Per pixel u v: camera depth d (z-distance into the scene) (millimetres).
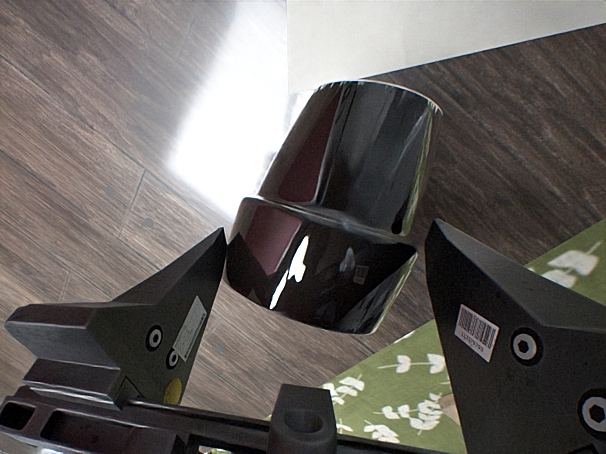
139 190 248
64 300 360
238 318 291
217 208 235
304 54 168
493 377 72
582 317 58
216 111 198
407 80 162
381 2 149
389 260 98
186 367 112
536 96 150
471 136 166
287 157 107
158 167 232
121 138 228
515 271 71
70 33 199
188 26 178
